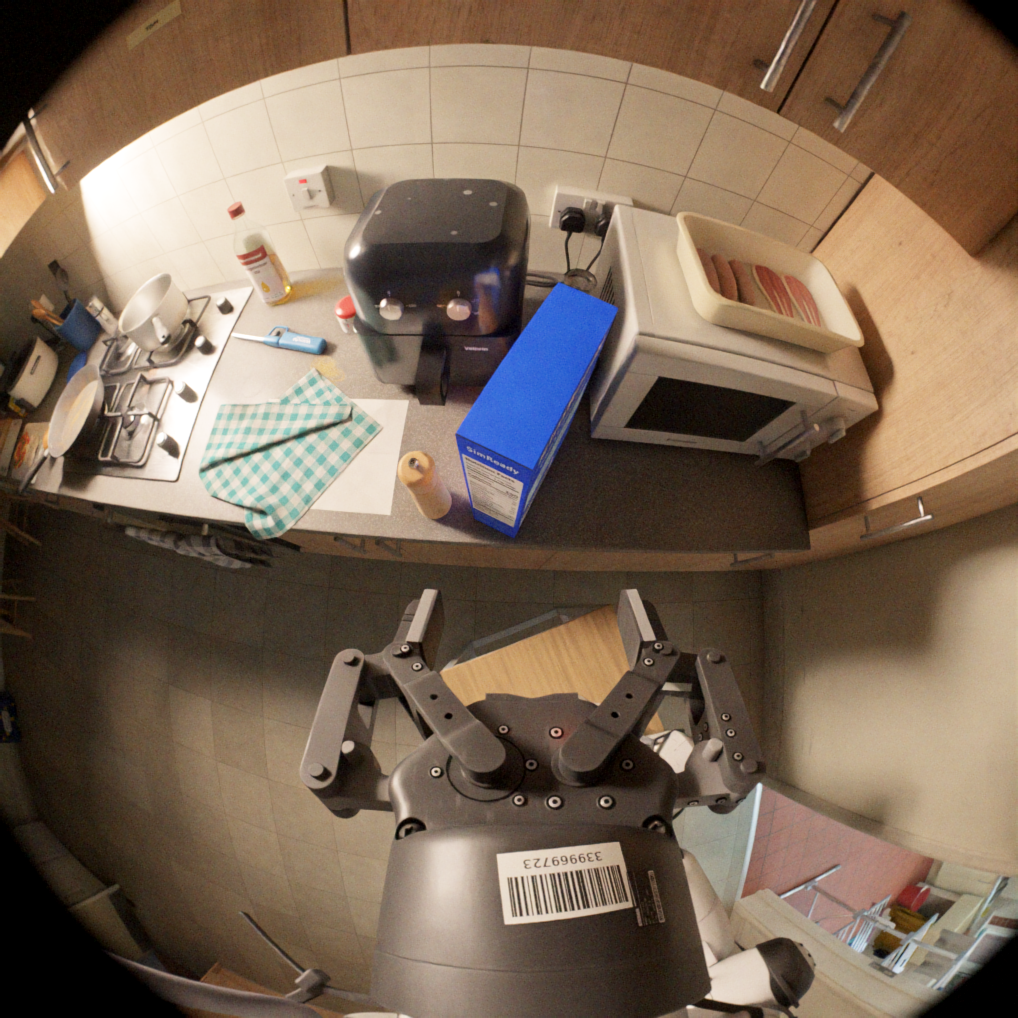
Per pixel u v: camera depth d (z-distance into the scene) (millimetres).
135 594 1129
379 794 81
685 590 1547
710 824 1223
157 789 822
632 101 397
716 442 655
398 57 299
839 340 442
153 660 1062
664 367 453
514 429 319
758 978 117
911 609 812
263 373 625
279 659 1220
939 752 544
